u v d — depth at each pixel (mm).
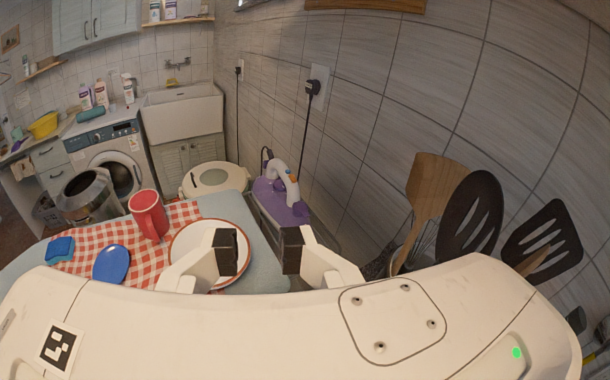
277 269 432
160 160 1392
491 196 95
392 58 304
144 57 1234
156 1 913
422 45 246
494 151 201
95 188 821
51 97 864
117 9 720
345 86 425
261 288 393
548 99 109
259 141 964
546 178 135
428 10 208
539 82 113
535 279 108
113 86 1214
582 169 81
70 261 314
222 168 1069
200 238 427
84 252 349
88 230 399
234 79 1112
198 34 1358
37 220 978
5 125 570
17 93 564
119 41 1025
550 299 115
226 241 84
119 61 1126
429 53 242
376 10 287
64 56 770
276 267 436
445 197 171
